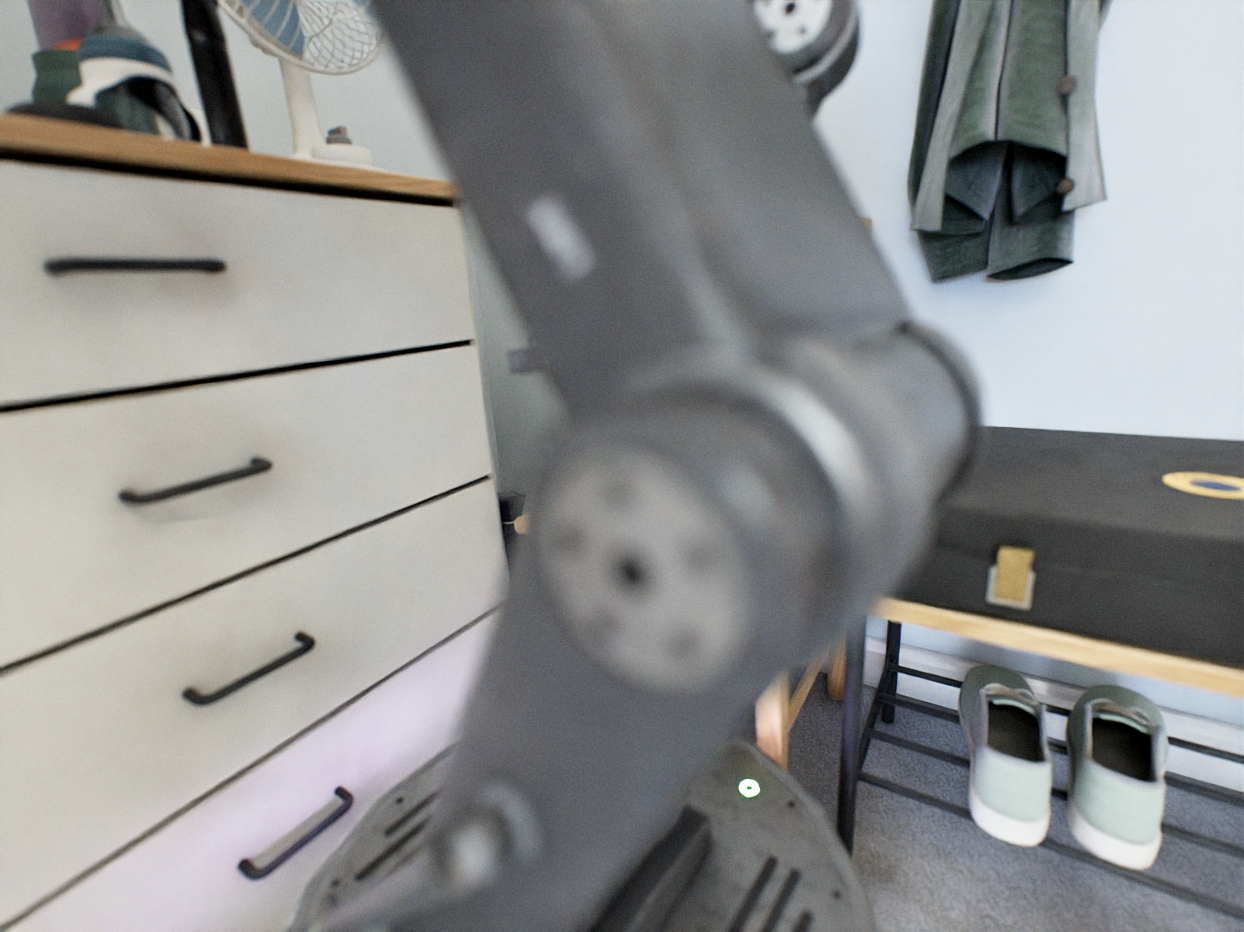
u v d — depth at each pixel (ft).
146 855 1.798
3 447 1.454
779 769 2.094
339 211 2.115
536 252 0.705
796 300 0.678
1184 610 1.591
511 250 0.730
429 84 0.745
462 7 0.679
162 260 1.592
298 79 2.358
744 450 0.482
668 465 0.503
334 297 2.132
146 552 1.723
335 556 2.234
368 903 1.066
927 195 2.518
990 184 2.485
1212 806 2.728
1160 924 2.256
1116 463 2.131
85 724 1.642
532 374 4.609
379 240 2.260
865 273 0.915
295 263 2.003
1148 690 2.934
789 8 1.370
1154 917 2.283
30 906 1.578
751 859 1.764
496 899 0.947
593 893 0.767
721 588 0.497
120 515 1.663
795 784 2.024
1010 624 1.848
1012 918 2.314
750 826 1.873
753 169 0.744
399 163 3.987
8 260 1.430
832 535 0.519
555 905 0.829
